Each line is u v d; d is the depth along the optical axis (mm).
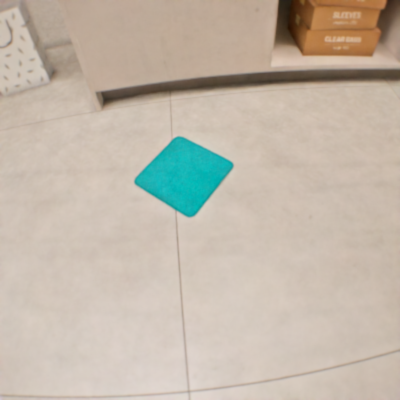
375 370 579
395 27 1007
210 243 769
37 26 1304
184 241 775
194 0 800
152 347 636
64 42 1402
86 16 791
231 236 777
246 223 795
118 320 670
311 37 986
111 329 659
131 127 1015
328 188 844
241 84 1118
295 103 1048
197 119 1019
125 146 967
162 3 796
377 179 854
